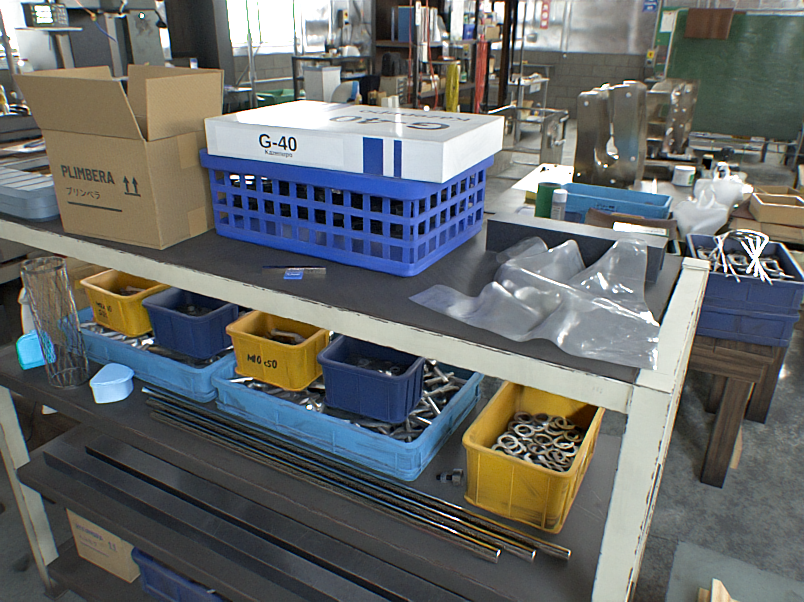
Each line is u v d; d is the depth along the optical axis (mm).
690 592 1282
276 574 1392
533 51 11656
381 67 5901
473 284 1026
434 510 1124
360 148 982
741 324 2269
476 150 1065
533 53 11669
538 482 1068
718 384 2887
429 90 6509
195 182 1201
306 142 1020
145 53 6105
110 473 1661
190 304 1597
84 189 1168
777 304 2203
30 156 3733
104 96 1031
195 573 1458
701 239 2622
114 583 1847
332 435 1267
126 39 5952
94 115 1070
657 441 763
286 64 9450
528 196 4109
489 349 836
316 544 1449
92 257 1200
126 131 1065
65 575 1870
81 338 1504
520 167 7854
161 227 1139
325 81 5260
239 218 1267
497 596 998
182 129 1138
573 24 11158
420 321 897
